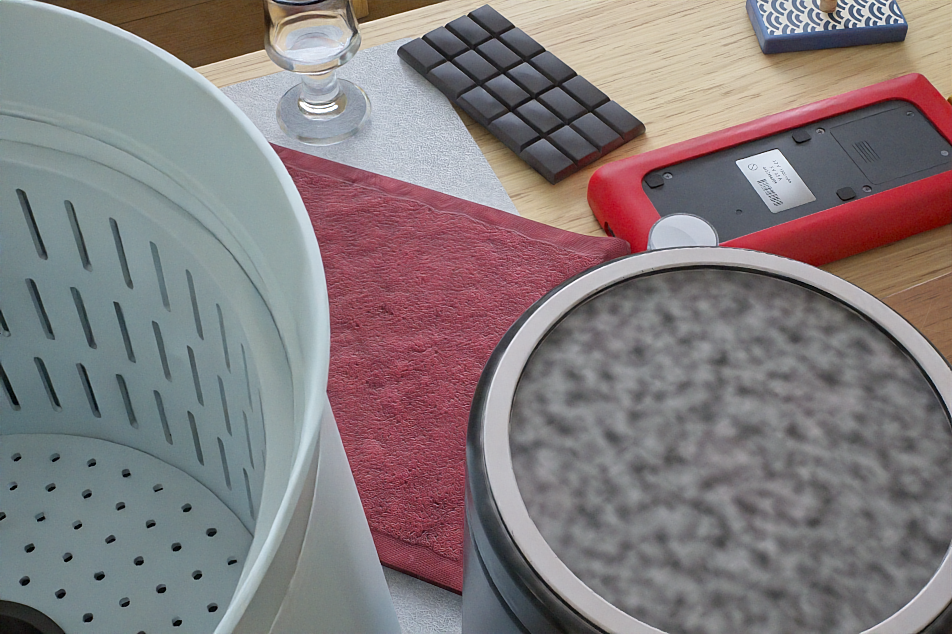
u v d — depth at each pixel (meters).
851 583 0.353
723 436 0.380
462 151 0.672
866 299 0.408
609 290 0.412
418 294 0.608
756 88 0.703
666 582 0.352
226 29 1.913
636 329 0.403
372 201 0.645
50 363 0.433
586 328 0.403
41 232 0.386
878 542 0.361
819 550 0.359
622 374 0.392
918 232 0.632
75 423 0.456
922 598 0.347
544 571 0.349
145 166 0.354
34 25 0.345
